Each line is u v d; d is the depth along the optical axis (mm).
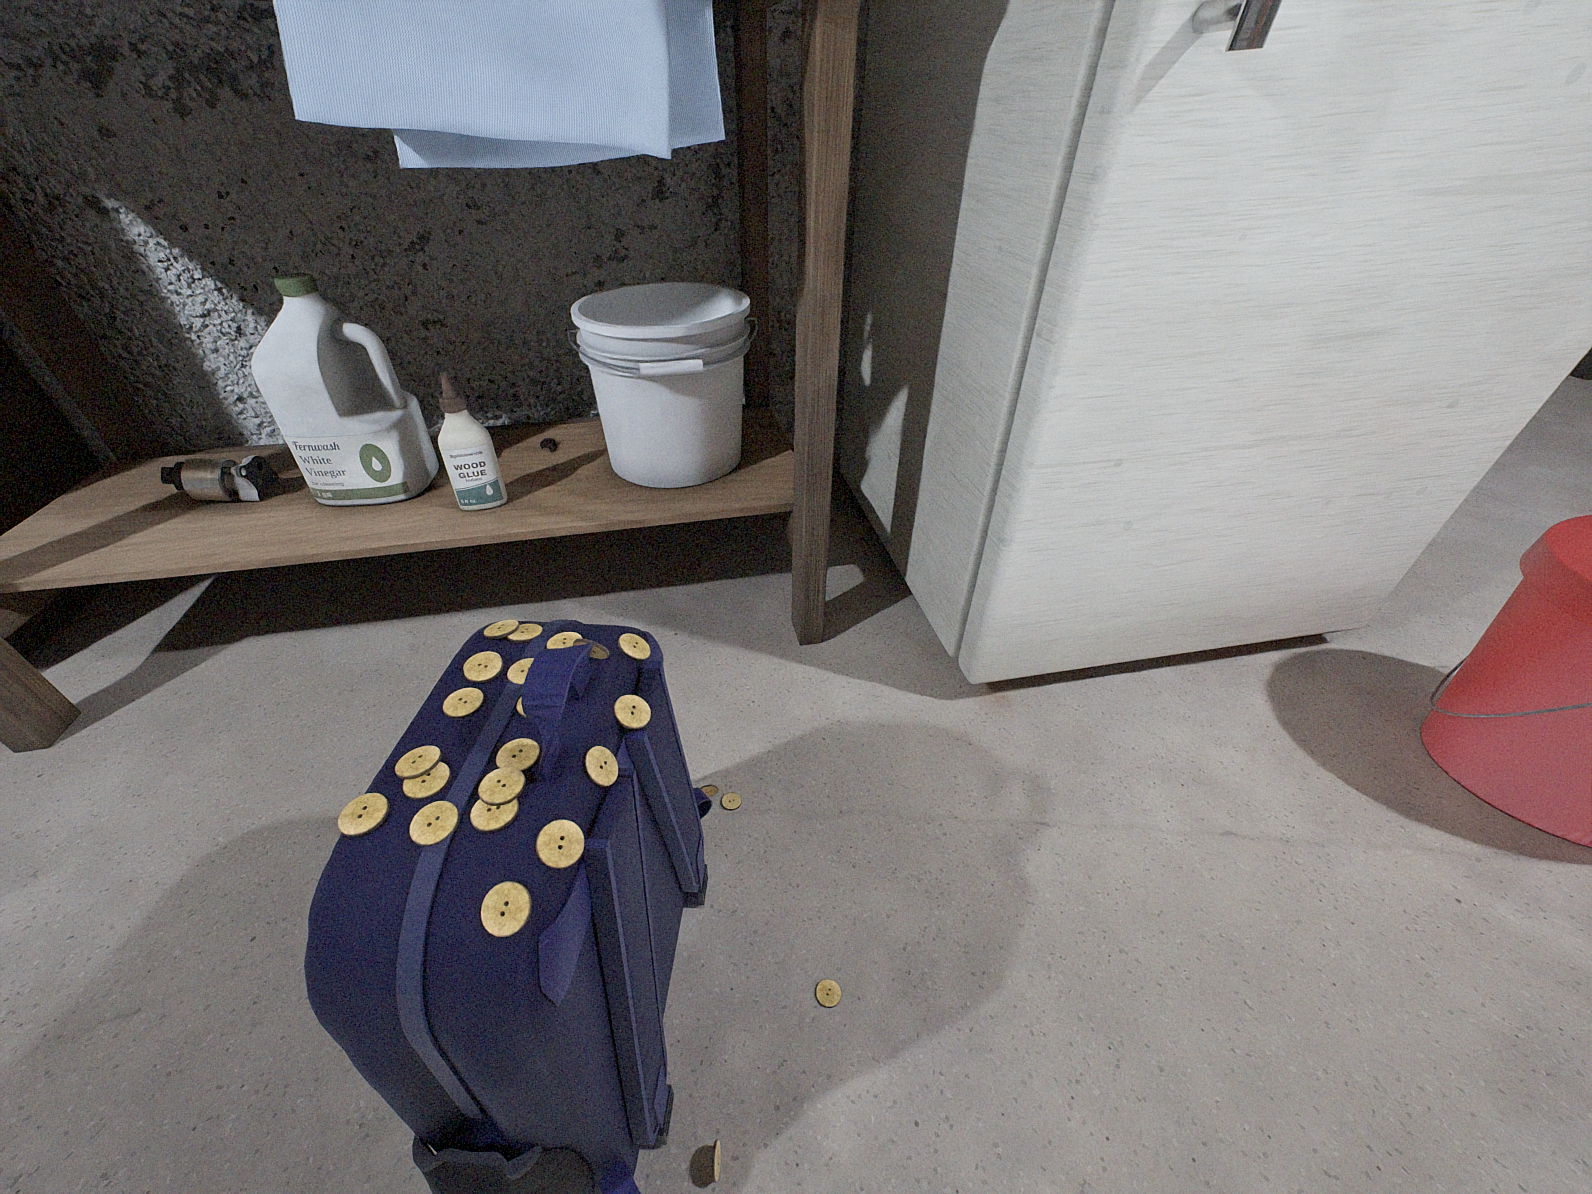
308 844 772
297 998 643
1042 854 746
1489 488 1374
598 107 526
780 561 1213
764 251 1078
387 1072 348
